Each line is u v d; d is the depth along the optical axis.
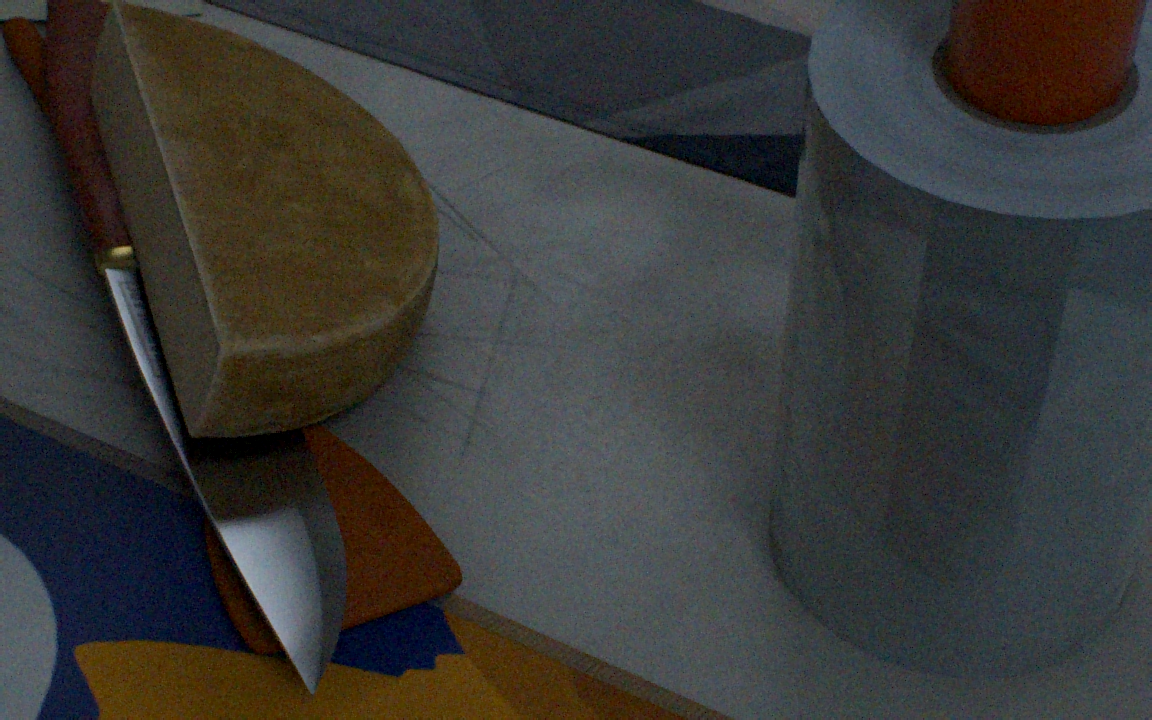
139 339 0.464
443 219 0.526
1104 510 0.391
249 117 0.493
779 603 0.435
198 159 0.471
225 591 0.425
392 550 0.437
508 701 0.416
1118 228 0.334
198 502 0.455
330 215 0.474
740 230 0.522
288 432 0.455
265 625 0.417
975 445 0.371
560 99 0.560
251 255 0.450
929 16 0.371
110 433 0.473
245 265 0.446
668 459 0.465
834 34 0.368
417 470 0.463
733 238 0.519
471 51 0.576
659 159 0.542
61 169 0.541
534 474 0.462
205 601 0.435
